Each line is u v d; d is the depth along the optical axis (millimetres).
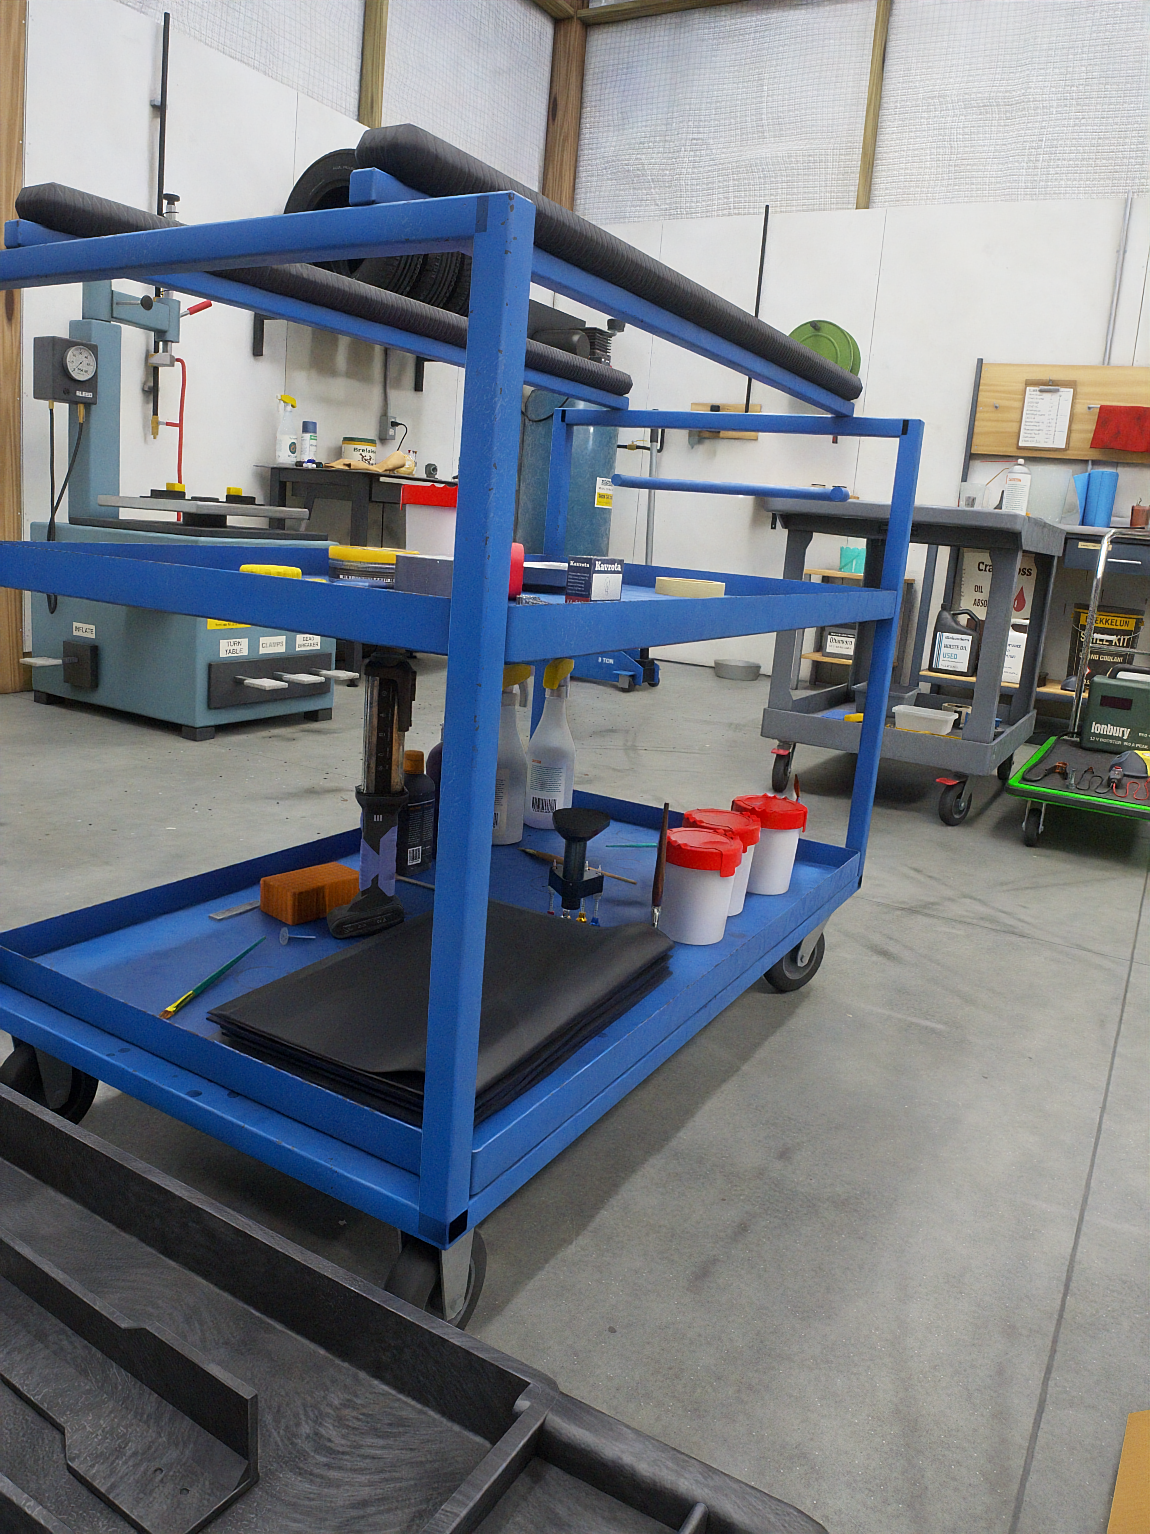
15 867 2038
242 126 4108
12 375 3511
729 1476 633
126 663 3321
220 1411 670
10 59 3285
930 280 5153
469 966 777
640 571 1883
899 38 5166
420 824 1568
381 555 1330
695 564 5982
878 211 5223
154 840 2272
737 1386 924
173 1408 698
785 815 1587
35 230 915
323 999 1076
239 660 3292
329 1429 719
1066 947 2078
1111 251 4745
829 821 2898
